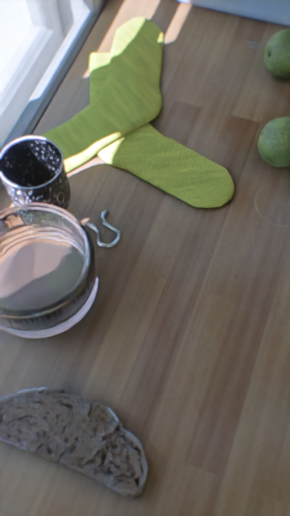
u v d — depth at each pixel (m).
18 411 0.593
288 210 0.728
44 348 0.643
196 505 0.566
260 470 0.581
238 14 0.891
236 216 0.724
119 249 0.703
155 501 0.568
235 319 0.658
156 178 0.743
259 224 0.718
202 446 0.592
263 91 0.823
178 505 0.567
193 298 0.670
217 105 0.812
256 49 0.862
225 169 0.751
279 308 0.664
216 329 0.652
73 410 0.595
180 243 0.706
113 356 0.638
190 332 0.650
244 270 0.688
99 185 0.748
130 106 0.790
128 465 0.571
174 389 0.620
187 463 0.584
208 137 0.785
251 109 0.808
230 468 0.582
